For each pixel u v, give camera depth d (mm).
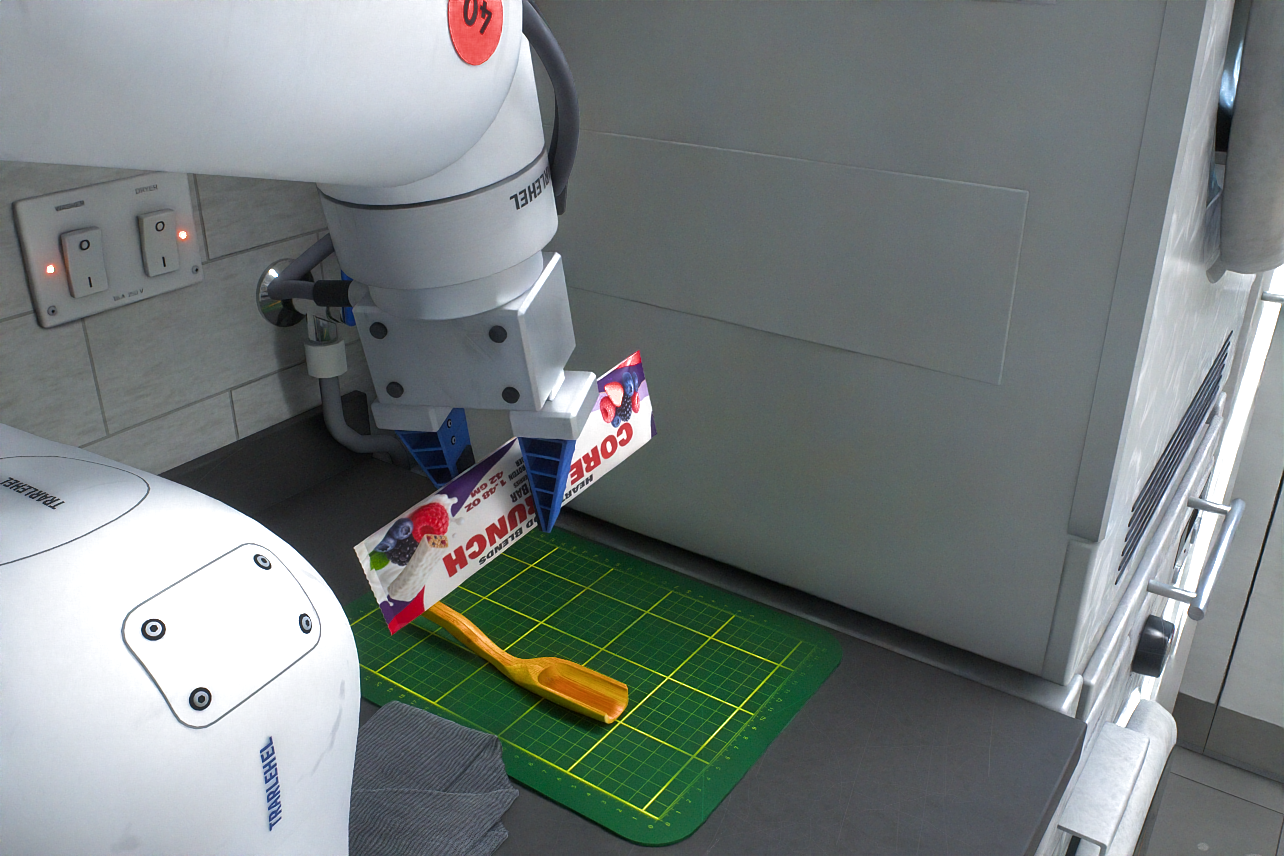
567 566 784
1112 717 888
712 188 668
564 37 692
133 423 763
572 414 387
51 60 159
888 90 585
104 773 181
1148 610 907
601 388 454
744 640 705
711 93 647
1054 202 556
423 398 387
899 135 590
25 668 182
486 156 325
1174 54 499
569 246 750
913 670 682
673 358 733
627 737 621
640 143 687
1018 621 653
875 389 654
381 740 601
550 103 717
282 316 838
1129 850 904
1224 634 1739
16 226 660
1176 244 560
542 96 719
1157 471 756
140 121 172
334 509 861
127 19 162
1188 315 673
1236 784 1831
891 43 575
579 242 743
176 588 196
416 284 341
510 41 242
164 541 203
